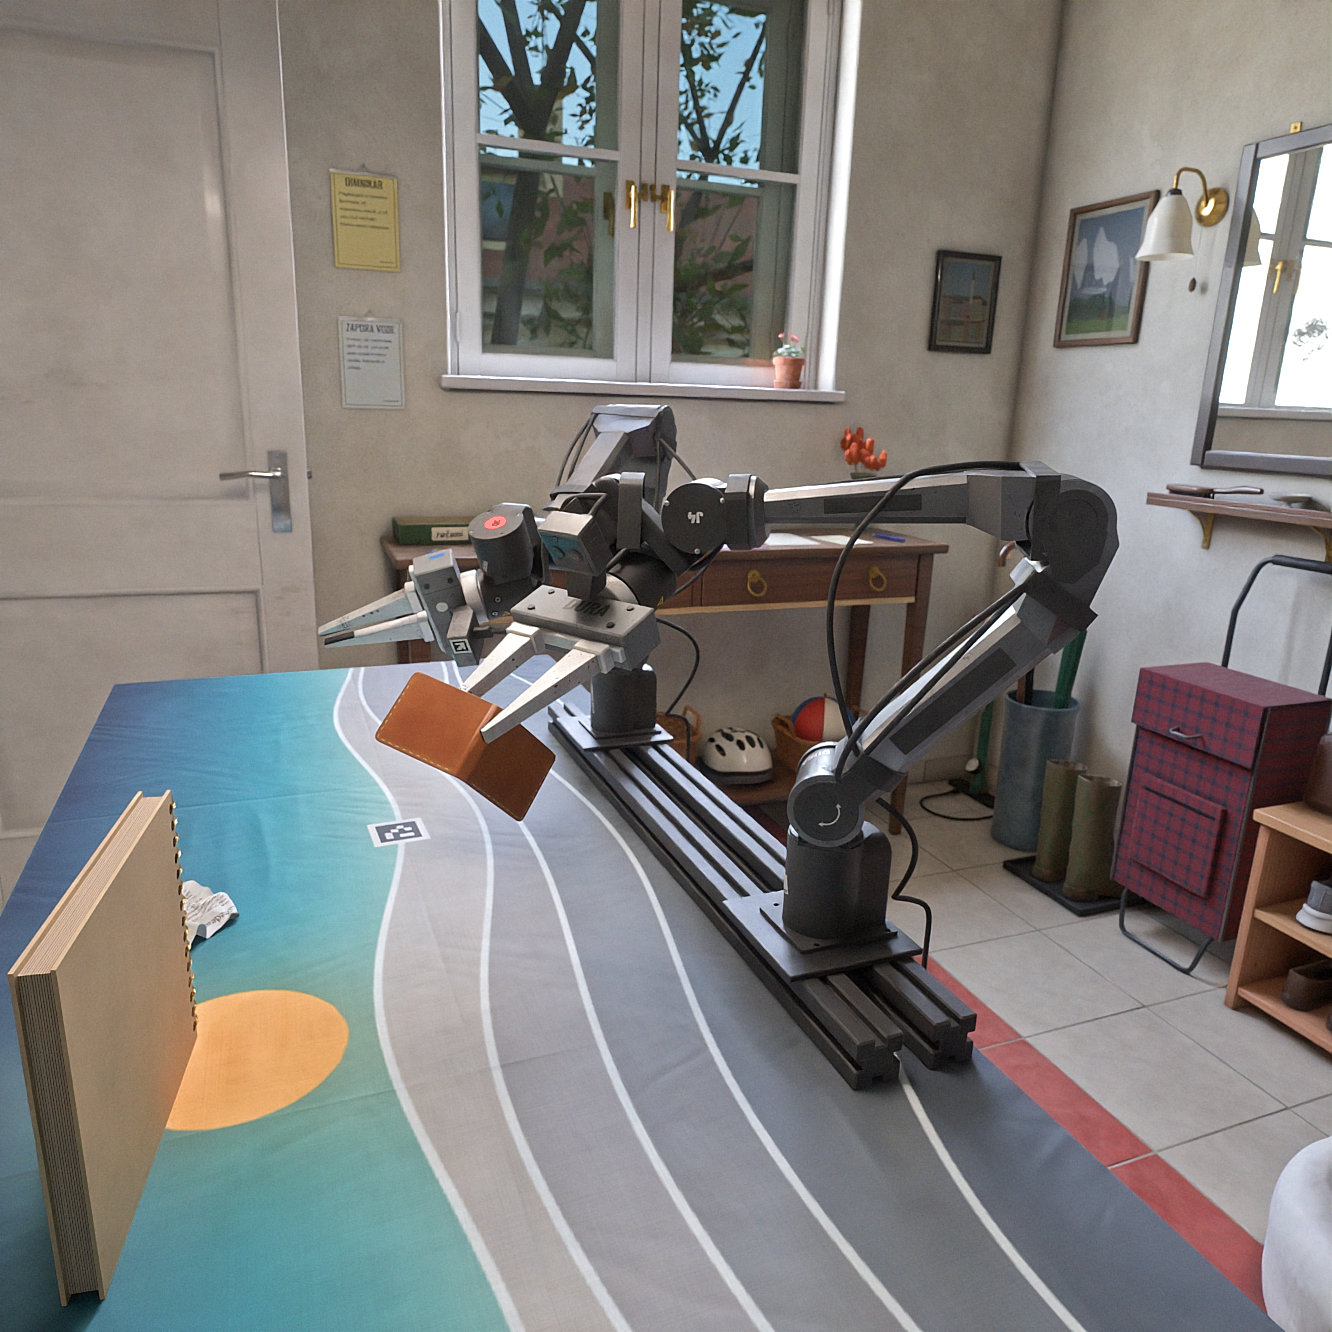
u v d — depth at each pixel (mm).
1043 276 2913
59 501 2024
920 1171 632
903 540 2666
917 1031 748
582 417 2570
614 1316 524
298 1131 648
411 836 1086
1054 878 2626
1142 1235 588
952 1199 610
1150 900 2305
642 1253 564
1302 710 2036
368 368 2346
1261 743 2011
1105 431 2732
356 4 2151
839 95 2680
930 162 2746
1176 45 2442
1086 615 699
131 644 2143
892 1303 538
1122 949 2314
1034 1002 2093
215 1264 548
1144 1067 1896
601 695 1286
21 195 1875
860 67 2602
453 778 1255
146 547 2100
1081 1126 1732
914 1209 601
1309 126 2146
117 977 561
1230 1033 2010
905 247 2784
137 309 1986
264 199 2006
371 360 2344
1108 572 2755
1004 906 2501
